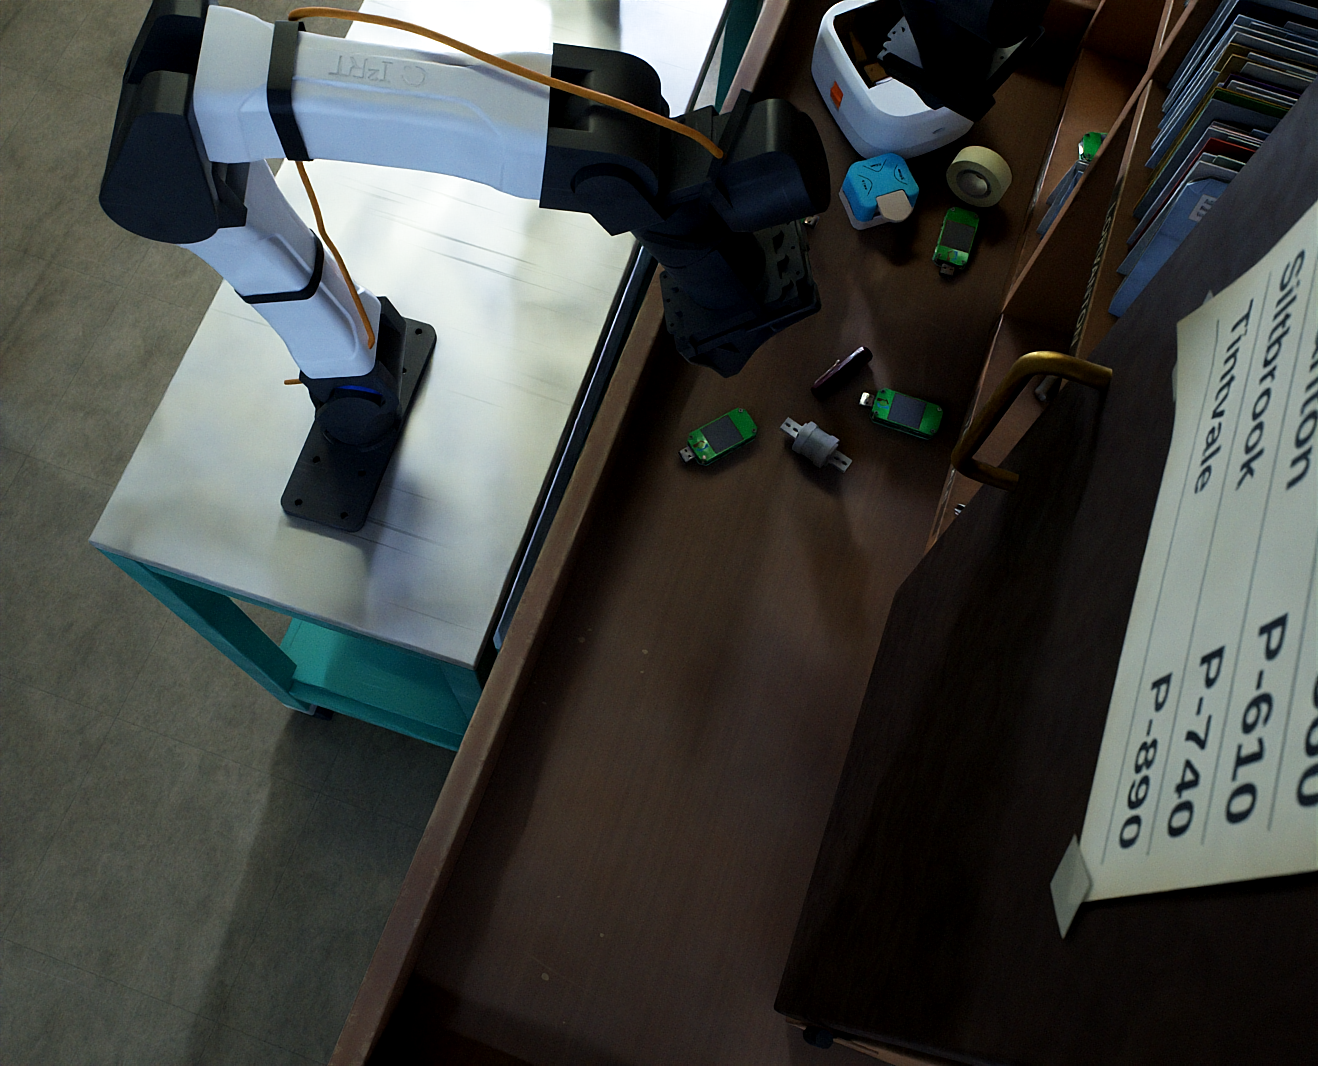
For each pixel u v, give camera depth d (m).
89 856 1.664
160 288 1.954
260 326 1.090
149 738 1.718
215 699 1.739
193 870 1.662
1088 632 0.429
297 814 1.690
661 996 0.912
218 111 0.633
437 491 1.044
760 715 0.984
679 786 0.963
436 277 1.113
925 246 1.136
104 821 1.680
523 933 0.923
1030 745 0.451
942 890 0.504
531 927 0.925
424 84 0.649
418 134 0.658
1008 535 0.612
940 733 0.609
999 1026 0.382
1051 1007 0.346
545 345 1.094
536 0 1.220
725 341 0.827
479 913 0.927
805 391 1.082
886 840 0.651
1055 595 0.488
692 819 0.955
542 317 1.103
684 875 0.941
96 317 1.933
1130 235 0.749
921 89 0.951
